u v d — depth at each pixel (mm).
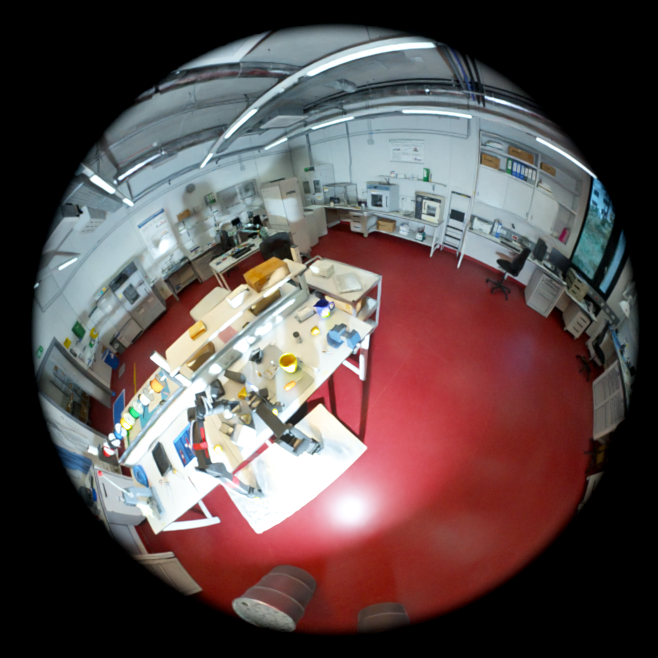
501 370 1696
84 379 1100
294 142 3808
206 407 603
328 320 1329
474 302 2509
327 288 1662
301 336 1260
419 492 1102
